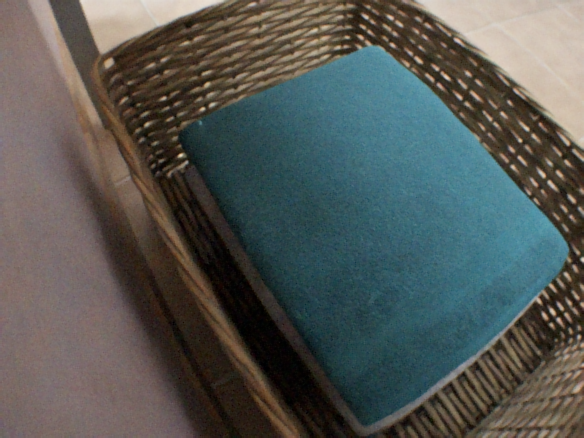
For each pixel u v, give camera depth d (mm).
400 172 378
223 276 528
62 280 180
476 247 343
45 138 278
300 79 435
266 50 529
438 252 340
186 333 498
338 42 590
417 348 303
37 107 288
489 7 860
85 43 501
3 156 164
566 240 413
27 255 148
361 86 431
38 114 283
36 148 238
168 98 497
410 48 501
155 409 216
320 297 324
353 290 326
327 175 375
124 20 810
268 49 529
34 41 384
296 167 378
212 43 473
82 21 470
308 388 464
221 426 374
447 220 355
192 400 346
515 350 481
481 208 362
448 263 336
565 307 449
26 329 115
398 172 378
